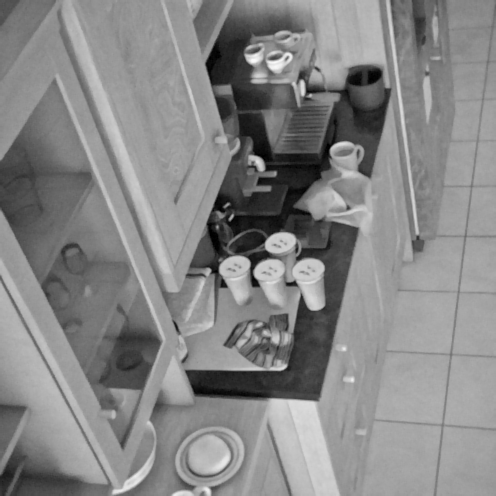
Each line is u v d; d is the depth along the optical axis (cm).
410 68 359.2
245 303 293.6
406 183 397.7
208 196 267.9
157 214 235.2
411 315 399.7
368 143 340.0
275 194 327.4
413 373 378.0
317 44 356.4
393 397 371.7
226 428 261.3
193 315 291.6
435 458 348.7
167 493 252.5
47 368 196.3
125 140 218.1
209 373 278.4
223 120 300.9
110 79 210.8
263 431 263.2
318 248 306.6
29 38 172.6
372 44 350.6
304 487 299.4
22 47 170.7
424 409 364.8
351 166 324.9
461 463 345.1
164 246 239.5
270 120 334.1
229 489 249.3
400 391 373.0
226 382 274.6
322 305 287.4
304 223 312.6
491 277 405.6
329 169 334.1
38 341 190.4
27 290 183.6
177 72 248.1
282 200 324.6
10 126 177.6
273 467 280.6
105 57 208.5
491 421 355.0
